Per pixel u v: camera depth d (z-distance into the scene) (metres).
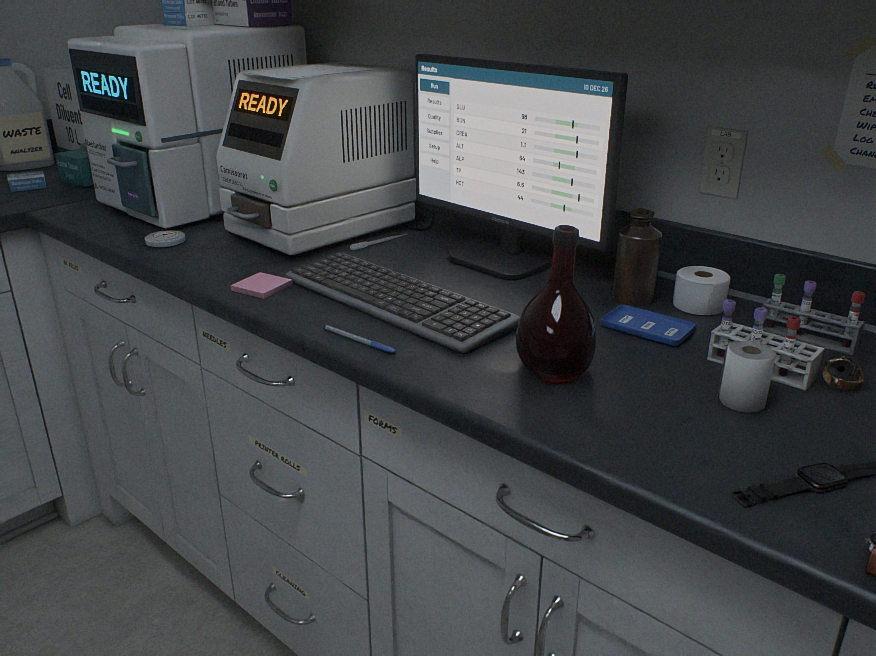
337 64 1.627
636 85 1.359
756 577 0.800
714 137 1.289
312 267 1.398
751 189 1.280
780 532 0.765
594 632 1.001
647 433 0.931
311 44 1.895
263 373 1.352
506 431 0.940
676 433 0.931
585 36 1.396
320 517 1.374
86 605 1.903
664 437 0.923
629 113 1.385
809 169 1.209
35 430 2.010
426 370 1.079
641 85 1.353
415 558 1.226
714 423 0.951
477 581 1.136
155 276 1.442
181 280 1.398
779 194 1.252
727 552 0.773
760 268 1.290
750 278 1.307
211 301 1.328
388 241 1.600
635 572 0.911
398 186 1.630
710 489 0.829
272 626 1.661
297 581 1.514
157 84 1.543
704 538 0.786
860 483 0.838
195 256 1.517
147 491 1.917
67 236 1.668
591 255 1.505
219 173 1.571
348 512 1.304
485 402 0.999
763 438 0.920
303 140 1.422
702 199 1.343
